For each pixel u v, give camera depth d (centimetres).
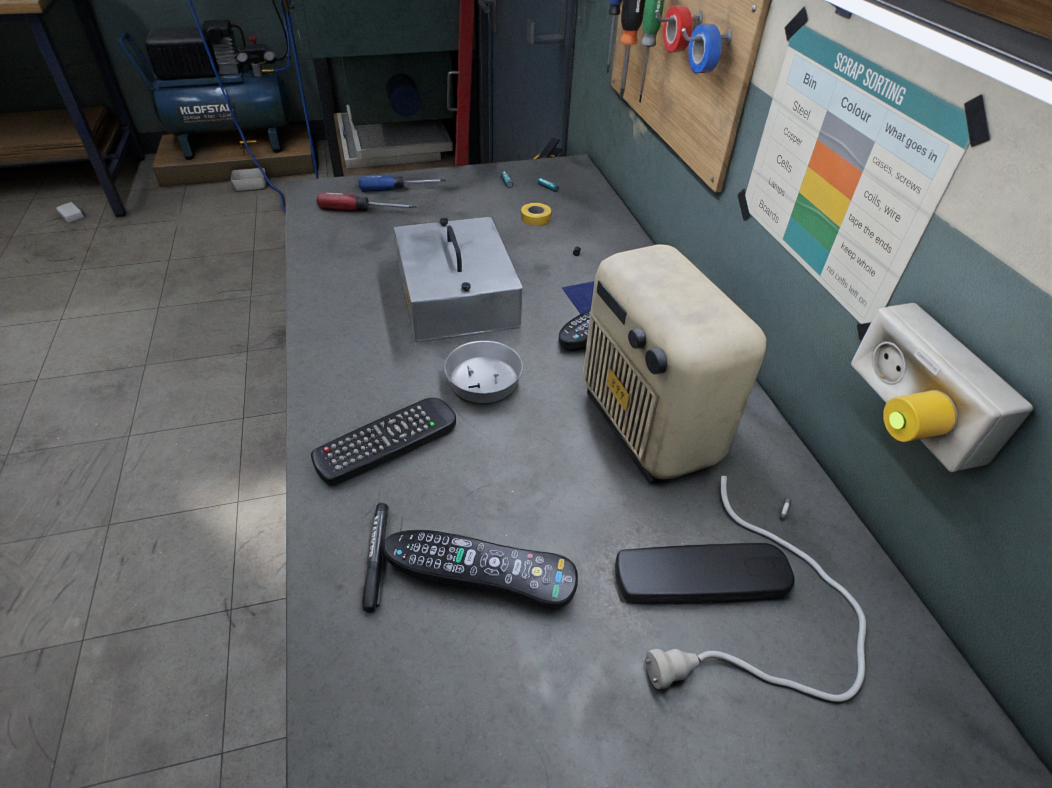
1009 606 62.0
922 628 69.8
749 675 65.8
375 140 300.0
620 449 87.0
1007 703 63.9
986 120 56.8
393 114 280.7
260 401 210.8
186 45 283.6
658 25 102.5
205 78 294.6
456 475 83.2
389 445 84.0
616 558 73.3
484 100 256.1
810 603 71.6
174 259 268.2
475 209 132.2
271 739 138.9
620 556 72.9
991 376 58.6
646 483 83.0
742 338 68.6
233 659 150.9
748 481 83.6
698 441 76.1
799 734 61.9
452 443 87.1
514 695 63.9
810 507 80.9
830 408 82.8
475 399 91.5
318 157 338.6
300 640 67.3
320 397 92.7
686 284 74.7
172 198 304.4
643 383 74.3
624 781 58.7
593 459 85.6
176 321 239.2
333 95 339.6
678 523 78.7
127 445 196.3
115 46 302.2
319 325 104.4
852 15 69.4
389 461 84.6
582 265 118.5
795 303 86.4
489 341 97.7
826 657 67.3
